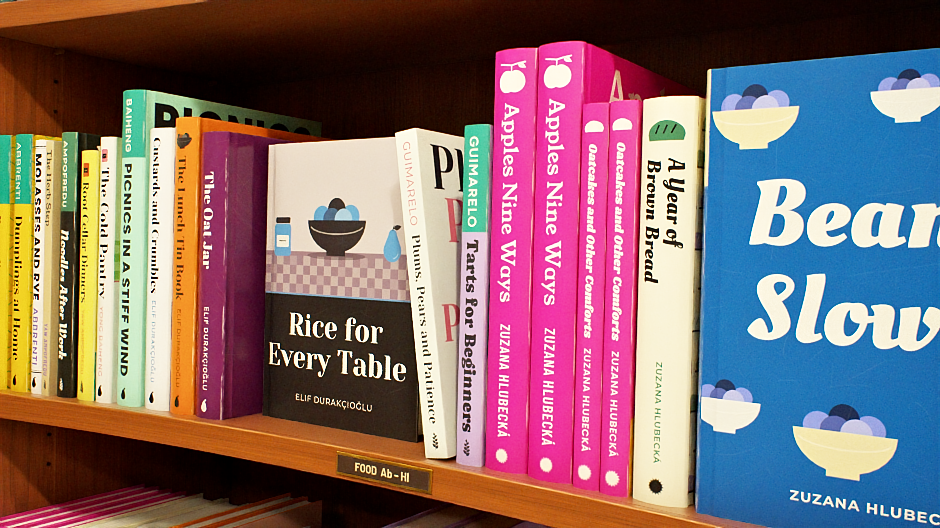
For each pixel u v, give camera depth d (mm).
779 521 505
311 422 765
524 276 612
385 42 897
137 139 820
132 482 1059
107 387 838
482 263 629
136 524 919
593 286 575
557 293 591
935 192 462
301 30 855
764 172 510
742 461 517
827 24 768
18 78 932
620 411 562
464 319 636
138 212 821
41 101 953
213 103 883
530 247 611
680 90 728
